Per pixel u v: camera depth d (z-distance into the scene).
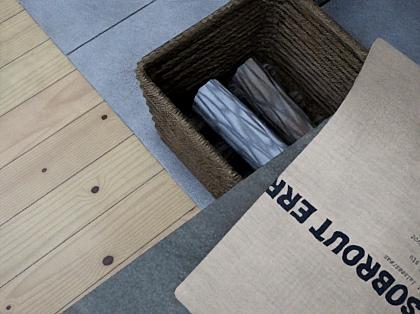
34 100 1.511
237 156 1.405
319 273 0.456
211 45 1.389
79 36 1.593
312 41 1.404
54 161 1.444
